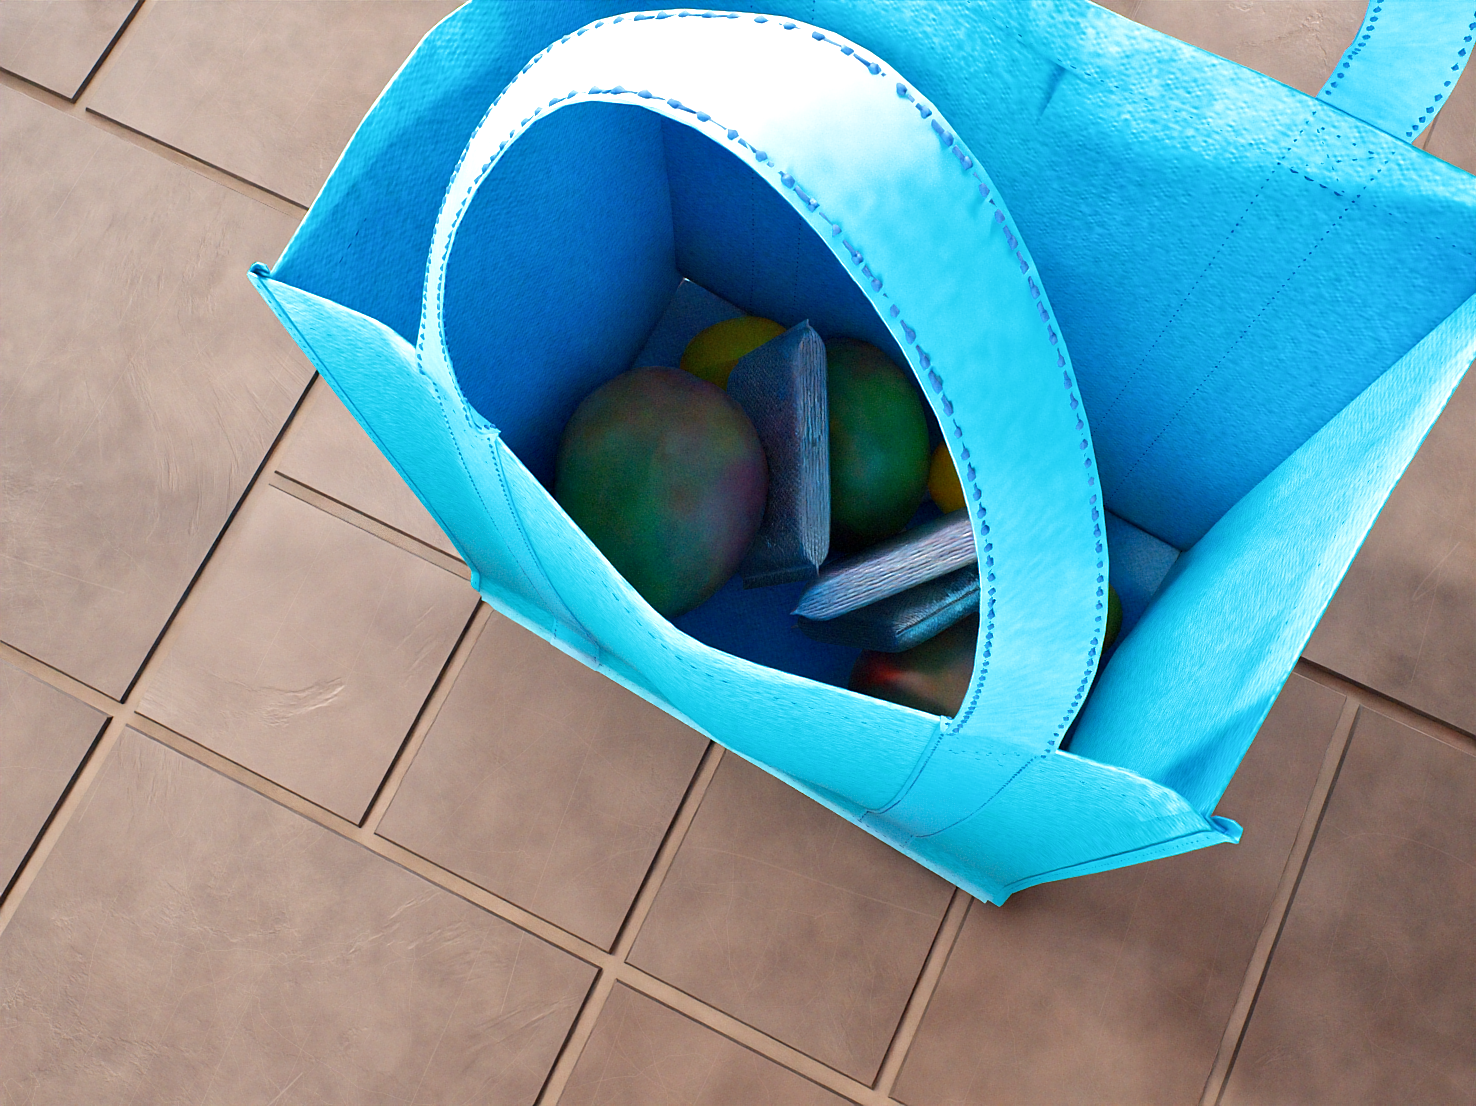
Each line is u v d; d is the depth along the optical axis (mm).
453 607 776
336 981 724
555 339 634
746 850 740
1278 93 415
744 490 633
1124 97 452
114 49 875
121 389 811
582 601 506
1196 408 611
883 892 734
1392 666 763
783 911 731
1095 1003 718
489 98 465
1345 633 768
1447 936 726
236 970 726
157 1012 720
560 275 599
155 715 761
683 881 736
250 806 748
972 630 687
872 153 205
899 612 641
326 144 853
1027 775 405
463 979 724
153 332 821
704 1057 713
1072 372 238
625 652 541
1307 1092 706
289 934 730
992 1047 713
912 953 726
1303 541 450
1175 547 778
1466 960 722
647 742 755
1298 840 742
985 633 271
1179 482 684
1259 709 367
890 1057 715
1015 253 221
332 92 862
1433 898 731
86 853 742
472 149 277
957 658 675
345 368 455
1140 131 464
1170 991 719
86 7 880
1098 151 484
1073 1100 706
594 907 732
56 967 727
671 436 620
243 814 747
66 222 840
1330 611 771
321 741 757
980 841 605
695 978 723
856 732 417
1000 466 233
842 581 628
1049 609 278
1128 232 521
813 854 739
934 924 729
